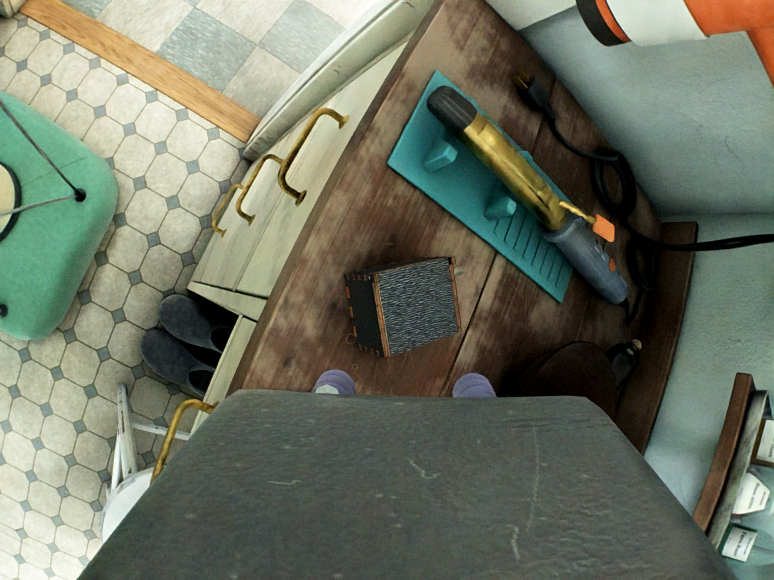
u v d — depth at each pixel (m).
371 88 0.439
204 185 1.005
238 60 1.015
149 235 0.939
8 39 0.635
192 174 0.986
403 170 0.314
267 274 0.406
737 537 0.275
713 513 0.268
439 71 0.331
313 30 1.120
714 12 0.182
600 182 0.452
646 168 0.508
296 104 0.711
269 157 0.623
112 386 0.900
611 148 0.476
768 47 0.179
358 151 0.298
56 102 0.760
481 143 0.309
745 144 0.362
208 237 1.022
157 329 0.950
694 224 0.512
